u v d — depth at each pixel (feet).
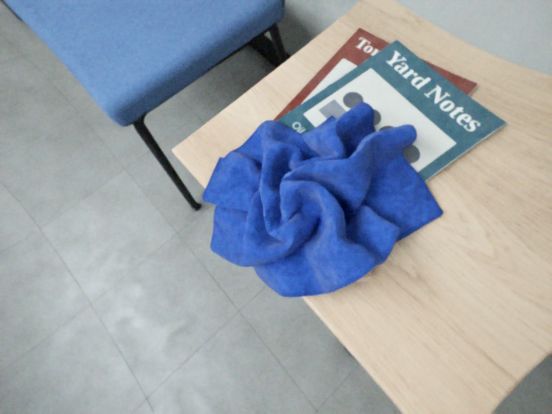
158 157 2.267
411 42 1.618
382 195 1.293
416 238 1.276
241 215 1.331
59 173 3.447
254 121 1.534
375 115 1.451
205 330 2.771
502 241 1.248
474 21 1.791
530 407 2.470
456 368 1.116
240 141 1.501
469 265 1.225
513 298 1.179
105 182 3.368
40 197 3.361
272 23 2.068
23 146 3.591
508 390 1.098
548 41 1.676
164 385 2.651
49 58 3.997
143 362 2.725
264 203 1.212
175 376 2.667
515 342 1.136
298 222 1.193
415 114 1.435
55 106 3.759
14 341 2.889
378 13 1.701
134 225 3.171
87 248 3.125
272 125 1.387
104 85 1.789
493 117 1.397
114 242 3.125
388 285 1.222
